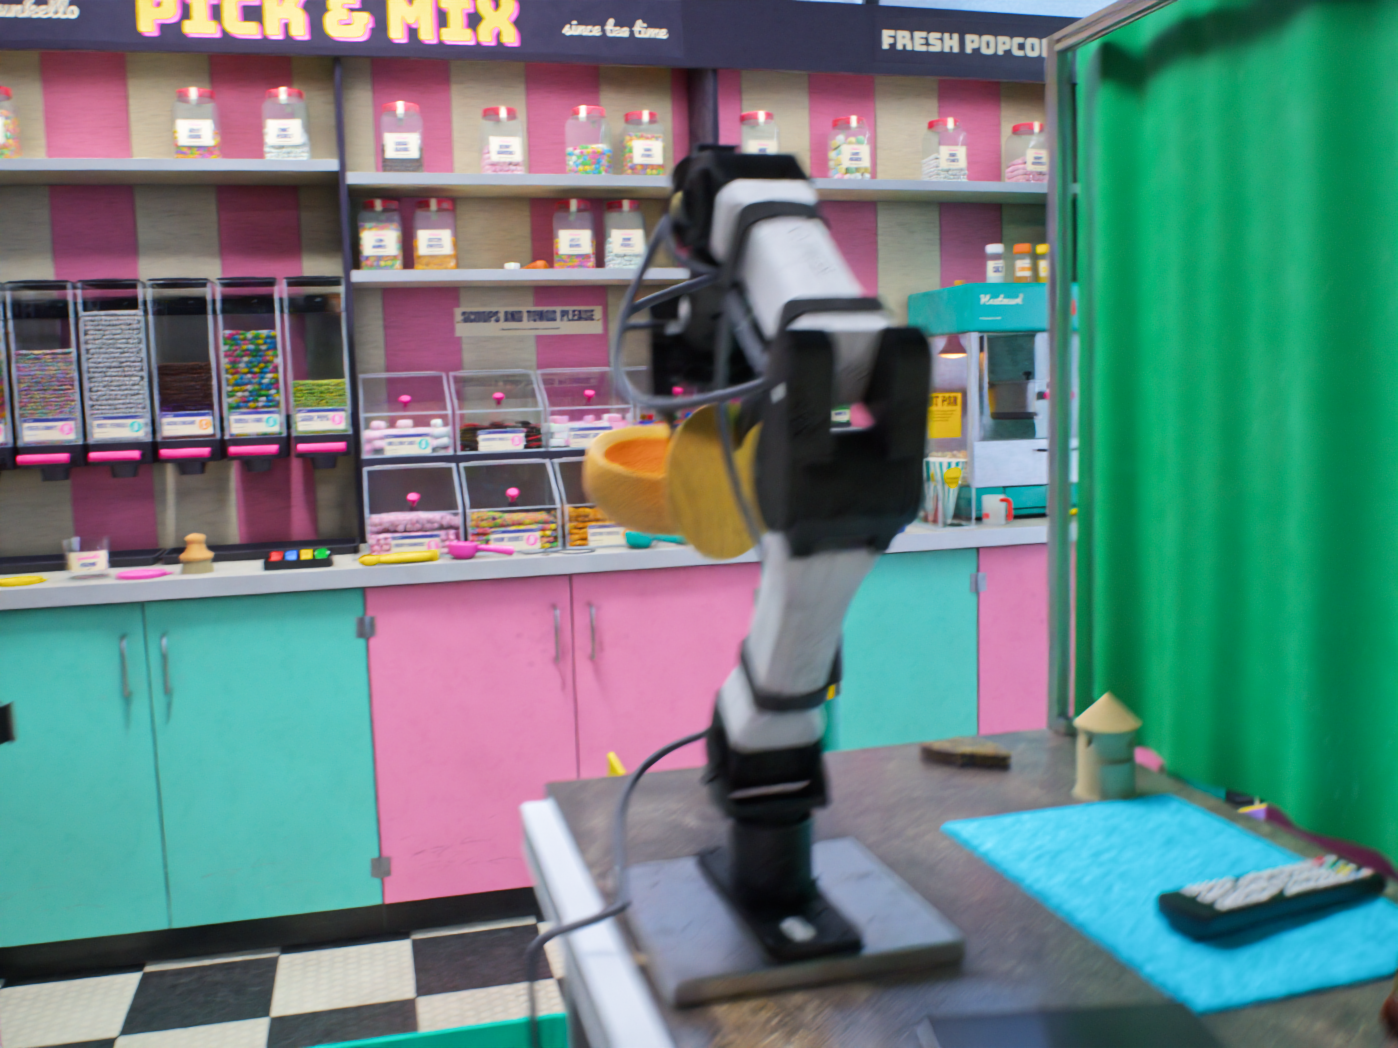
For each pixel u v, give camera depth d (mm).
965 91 3623
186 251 3137
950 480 3163
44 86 3014
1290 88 1048
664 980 821
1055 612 1393
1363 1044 724
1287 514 1091
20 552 3108
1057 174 1339
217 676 2737
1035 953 862
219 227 3151
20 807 2659
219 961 2826
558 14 3046
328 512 3290
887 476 734
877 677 3138
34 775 2660
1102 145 1304
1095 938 881
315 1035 2484
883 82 3557
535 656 2913
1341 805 1045
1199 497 1194
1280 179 1071
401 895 2889
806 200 833
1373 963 816
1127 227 1288
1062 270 1357
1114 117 1287
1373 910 898
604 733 2973
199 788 2750
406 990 2670
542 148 3335
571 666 2937
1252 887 894
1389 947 838
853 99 3539
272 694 2770
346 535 3307
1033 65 3377
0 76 2987
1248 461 1141
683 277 3221
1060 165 1339
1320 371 1031
